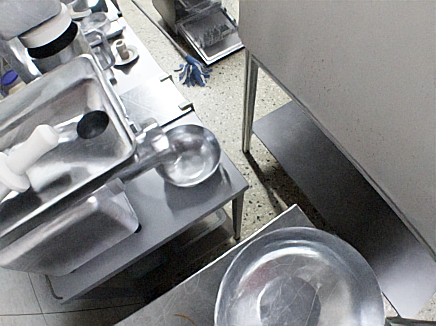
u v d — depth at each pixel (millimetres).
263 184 1484
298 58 652
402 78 434
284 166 1276
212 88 1796
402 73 428
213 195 667
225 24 1810
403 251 1084
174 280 1265
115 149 382
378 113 527
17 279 485
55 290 562
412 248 1087
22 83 814
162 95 802
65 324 551
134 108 782
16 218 334
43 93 418
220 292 382
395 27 389
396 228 1131
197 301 457
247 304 445
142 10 1454
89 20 938
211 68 1880
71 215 400
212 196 666
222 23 1965
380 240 1110
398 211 649
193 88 1798
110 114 410
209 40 1830
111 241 546
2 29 353
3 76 810
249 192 1464
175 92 806
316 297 456
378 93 498
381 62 453
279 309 449
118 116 378
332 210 1176
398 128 503
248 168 1528
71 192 309
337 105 625
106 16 924
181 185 614
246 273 456
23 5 349
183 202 660
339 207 1182
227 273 390
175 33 2022
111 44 930
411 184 534
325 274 459
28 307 466
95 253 545
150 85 821
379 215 1160
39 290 537
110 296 768
